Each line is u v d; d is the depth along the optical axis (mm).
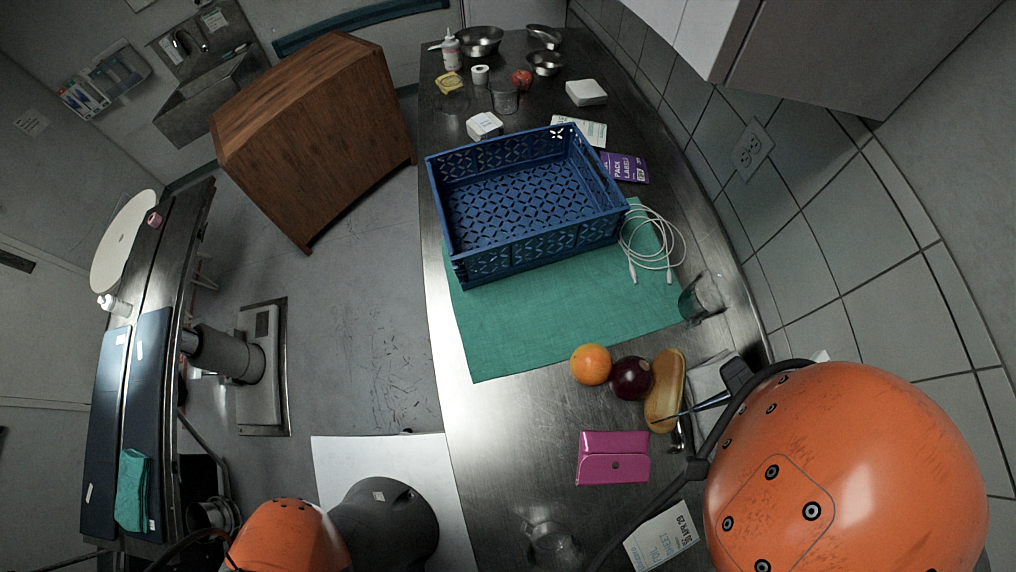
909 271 215
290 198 1364
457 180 727
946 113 137
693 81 568
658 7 191
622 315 641
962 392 147
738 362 270
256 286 1636
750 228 532
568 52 1033
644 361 540
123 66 938
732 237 594
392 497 541
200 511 726
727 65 164
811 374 103
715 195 621
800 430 79
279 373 1426
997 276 119
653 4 194
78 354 977
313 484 1216
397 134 1673
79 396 923
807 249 394
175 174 1916
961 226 148
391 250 1730
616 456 520
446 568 533
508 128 845
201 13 989
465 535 572
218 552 878
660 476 515
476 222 712
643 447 528
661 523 464
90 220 1146
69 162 945
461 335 624
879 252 257
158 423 534
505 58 1007
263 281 1650
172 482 488
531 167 774
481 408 573
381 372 1472
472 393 583
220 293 1611
